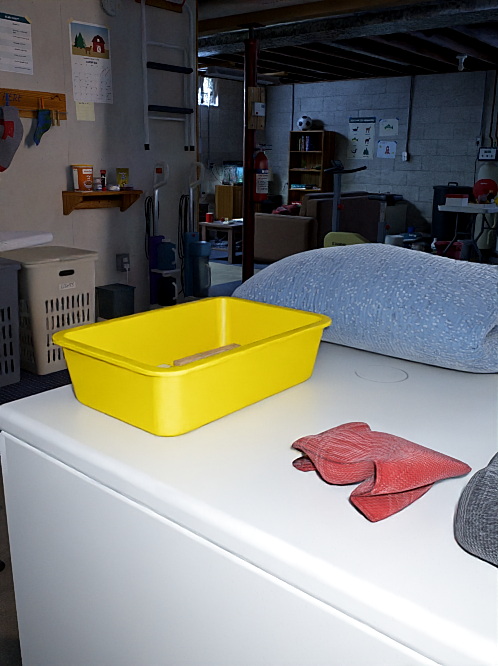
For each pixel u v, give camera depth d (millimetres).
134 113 3929
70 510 473
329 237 5612
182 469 421
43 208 3565
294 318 608
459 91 7782
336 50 6774
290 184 9360
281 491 395
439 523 362
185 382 449
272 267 701
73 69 3546
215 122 8934
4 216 3395
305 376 581
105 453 442
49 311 3228
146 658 445
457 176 8005
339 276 637
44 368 3284
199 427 487
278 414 514
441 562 327
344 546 339
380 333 602
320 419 506
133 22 3799
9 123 3218
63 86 3522
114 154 3870
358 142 8806
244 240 4671
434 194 7805
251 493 392
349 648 318
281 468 424
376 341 614
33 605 548
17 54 3283
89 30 3578
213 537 371
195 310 636
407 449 375
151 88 3994
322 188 9001
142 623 439
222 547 369
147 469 420
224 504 379
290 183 9356
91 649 495
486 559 317
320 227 5887
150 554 416
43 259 3125
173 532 395
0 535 1902
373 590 307
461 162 7937
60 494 478
